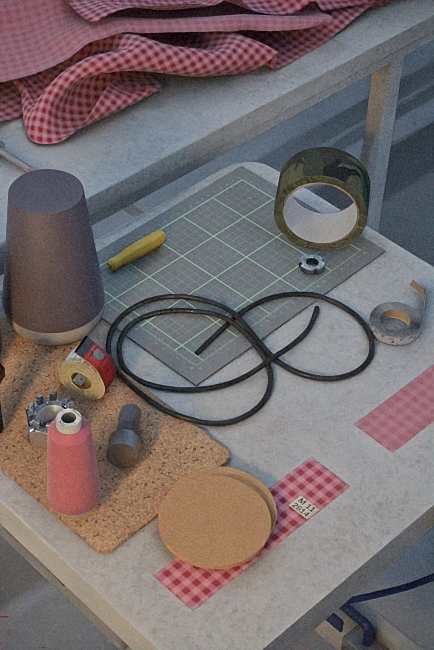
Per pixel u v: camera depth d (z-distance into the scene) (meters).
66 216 1.212
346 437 1.241
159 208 1.492
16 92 1.581
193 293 1.382
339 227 1.443
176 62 1.555
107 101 1.528
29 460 1.202
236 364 1.309
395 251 1.448
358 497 1.187
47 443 1.106
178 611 1.091
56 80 1.516
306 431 1.245
